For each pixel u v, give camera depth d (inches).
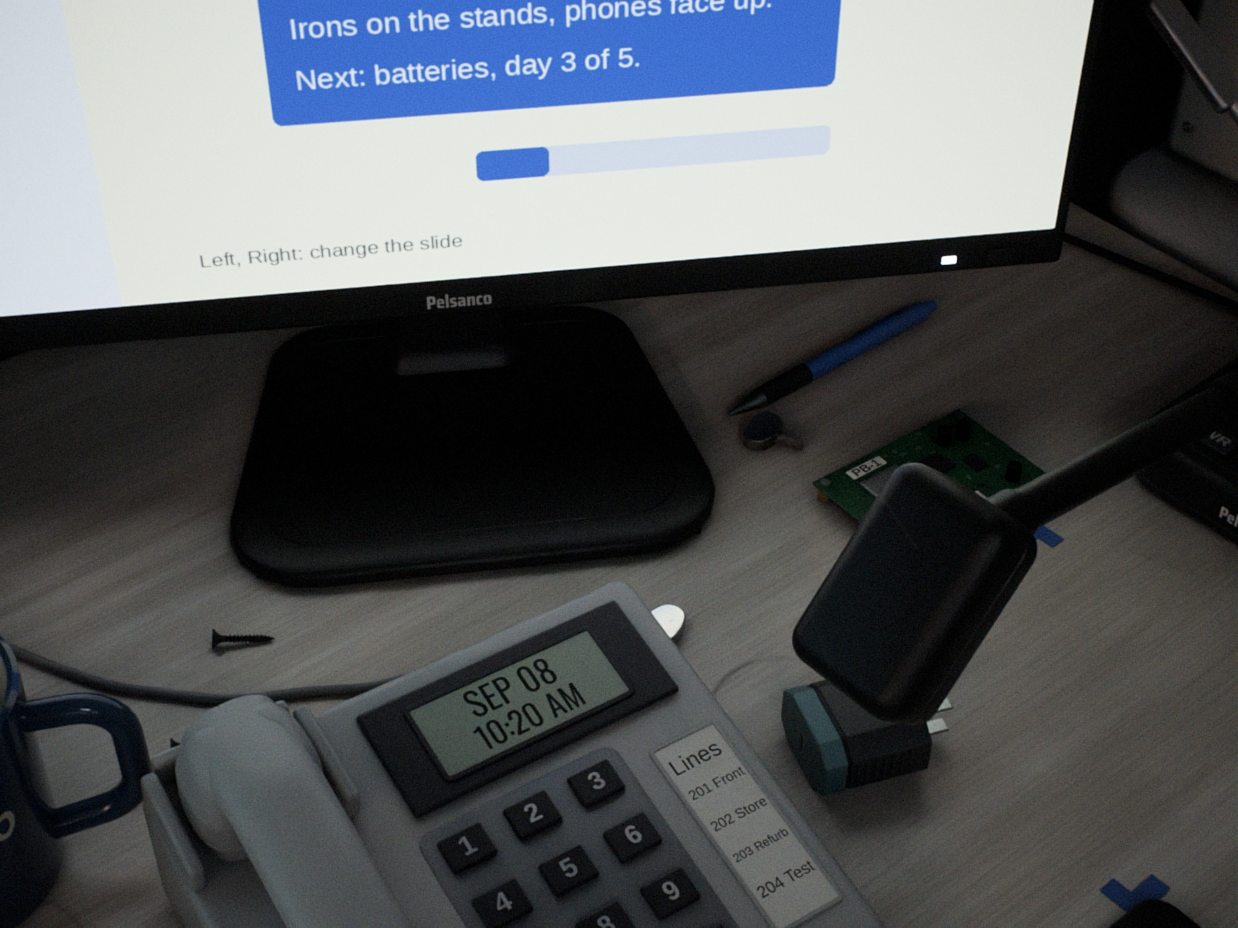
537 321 35.70
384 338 35.26
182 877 23.93
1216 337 36.10
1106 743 28.17
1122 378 35.09
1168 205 39.72
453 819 24.82
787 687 29.02
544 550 30.88
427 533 31.09
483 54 28.16
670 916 24.21
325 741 24.76
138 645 29.67
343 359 34.75
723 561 31.20
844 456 33.31
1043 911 25.82
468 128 28.89
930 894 26.03
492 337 34.35
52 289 29.52
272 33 27.45
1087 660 29.49
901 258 31.66
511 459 32.55
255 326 30.53
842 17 28.70
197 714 28.55
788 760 27.88
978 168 30.77
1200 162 40.13
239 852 23.78
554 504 31.65
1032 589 30.72
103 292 29.69
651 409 33.65
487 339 34.36
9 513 32.07
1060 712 28.64
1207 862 26.48
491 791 25.15
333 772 24.47
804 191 30.53
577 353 34.92
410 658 29.46
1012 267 37.91
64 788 27.43
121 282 29.63
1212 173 40.71
